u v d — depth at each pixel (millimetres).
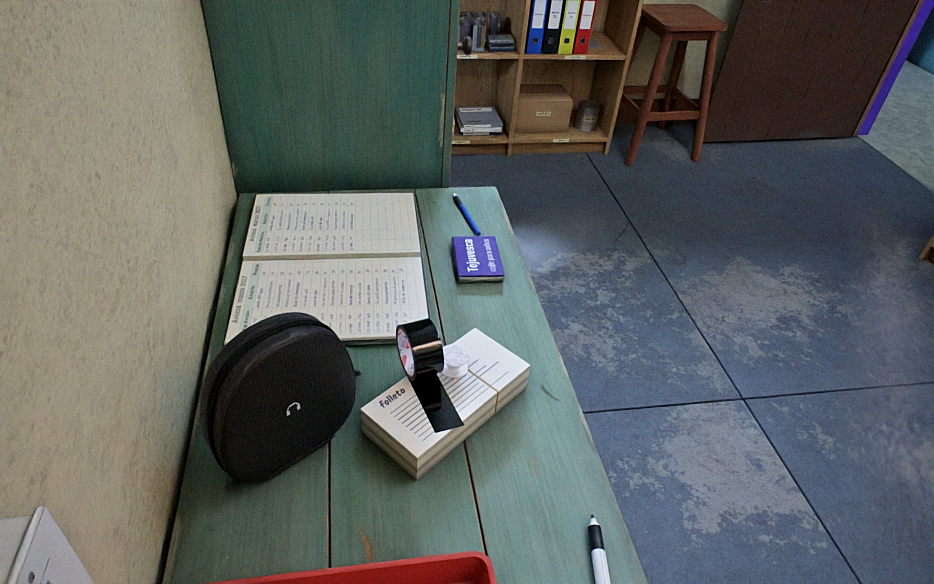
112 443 573
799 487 1668
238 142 1184
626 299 2211
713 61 2770
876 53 3033
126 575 590
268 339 647
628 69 2986
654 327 2108
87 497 516
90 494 521
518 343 950
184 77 898
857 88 3140
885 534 1573
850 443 1786
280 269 1030
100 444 546
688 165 3004
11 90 431
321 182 1264
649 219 2617
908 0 2887
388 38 1106
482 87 3049
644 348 2028
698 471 1681
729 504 1611
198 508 714
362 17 1078
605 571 673
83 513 507
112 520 564
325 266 1044
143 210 691
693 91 3247
